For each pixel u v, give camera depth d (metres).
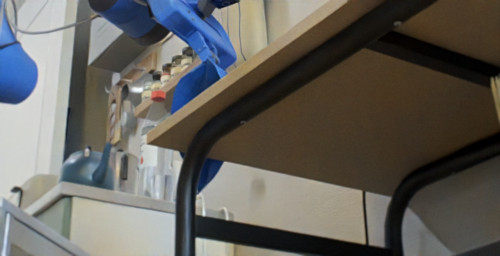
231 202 1.945
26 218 1.196
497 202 1.290
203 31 1.297
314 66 0.976
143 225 1.763
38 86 2.869
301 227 1.693
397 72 1.049
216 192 2.015
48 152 2.576
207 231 1.158
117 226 1.730
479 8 0.920
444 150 1.277
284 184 1.785
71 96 3.084
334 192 1.634
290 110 1.141
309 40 0.975
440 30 0.960
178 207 1.155
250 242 1.189
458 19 0.940
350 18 0.934
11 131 3.032
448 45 0.991
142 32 1.470
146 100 2.324
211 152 1.267
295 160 1.301
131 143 2.514
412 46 0.963
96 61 2.674
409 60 0.979
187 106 1.157
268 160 1.299
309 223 1.675
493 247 0.576
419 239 1.408
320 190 1.674
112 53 2.630
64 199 1.697
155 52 2.531
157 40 1.491
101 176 1.807
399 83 1.076
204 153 1.166
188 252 1.120
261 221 1.820
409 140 1.240
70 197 1.714
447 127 1.201
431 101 1.125
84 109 2.932
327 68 0.971
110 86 2.783
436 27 0.954
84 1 3.255
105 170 1.805
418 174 1.321
